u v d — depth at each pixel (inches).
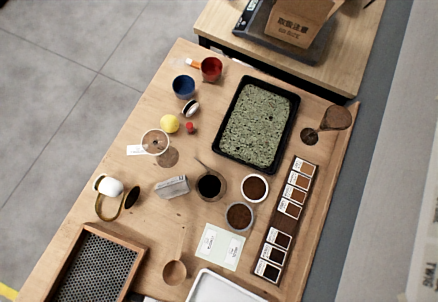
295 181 28.16
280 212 27.26
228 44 33.50
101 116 65.09
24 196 58.09
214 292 24.76
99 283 24.15
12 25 71.76
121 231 26.03
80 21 73.54
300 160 28.93
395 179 18.06
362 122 27.11
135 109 30.21
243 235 26.62
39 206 57.63
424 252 13.28
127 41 72.43
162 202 27.14
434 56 20.01
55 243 25.32
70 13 74.18
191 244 26.05
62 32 72.05
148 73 69.70
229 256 25.84
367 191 20.69
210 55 33.14
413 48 23.66
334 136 30.69
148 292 24.51
